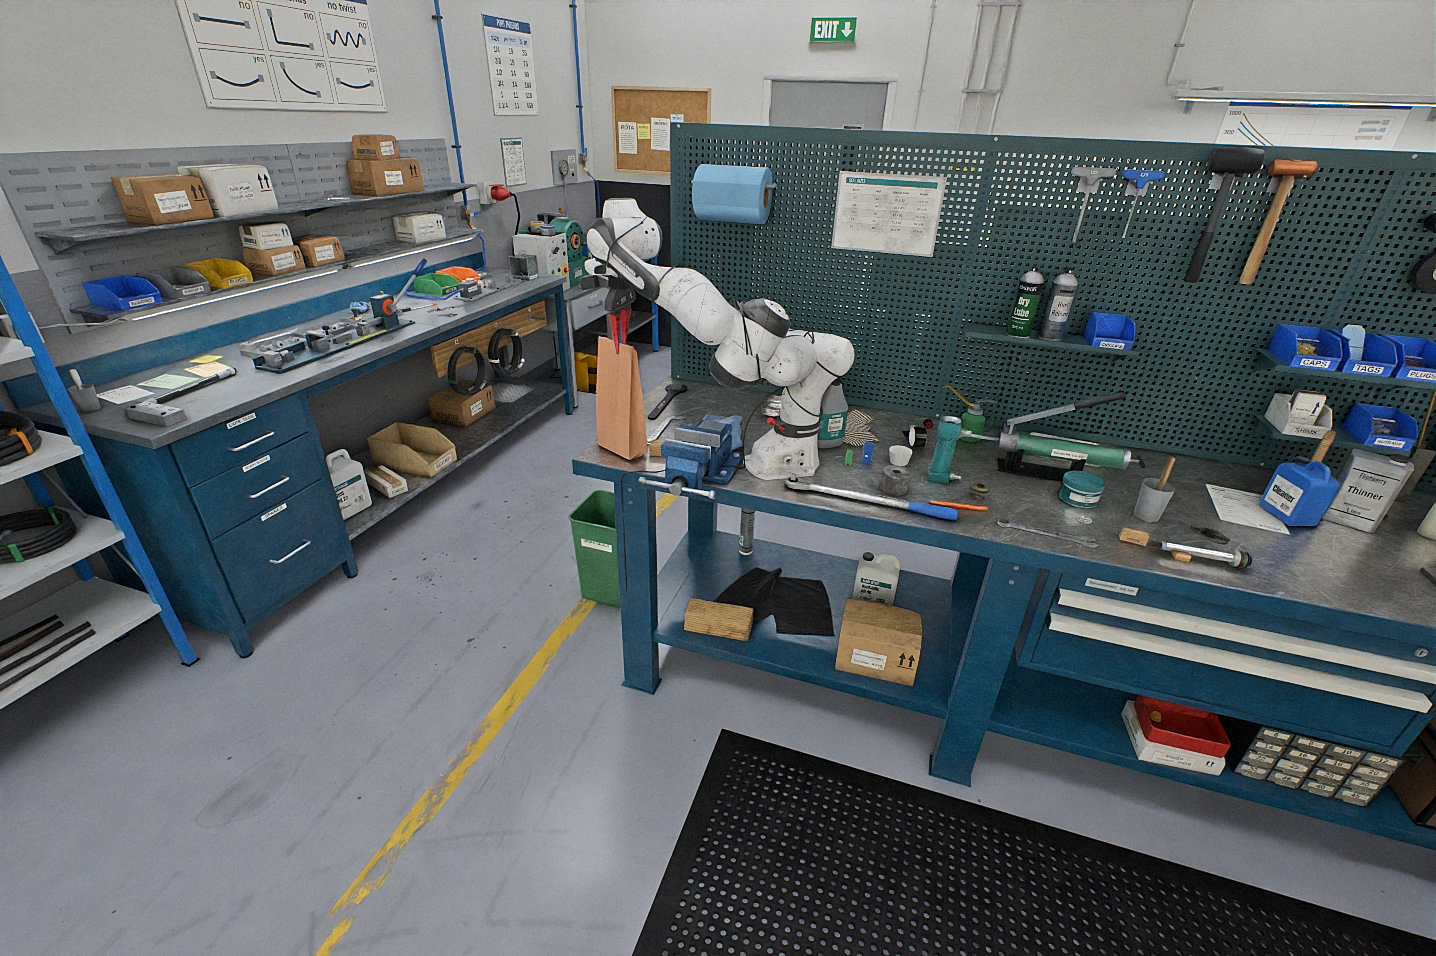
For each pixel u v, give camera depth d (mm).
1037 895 1715
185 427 1997
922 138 1862
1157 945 1617
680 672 2368
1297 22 3535
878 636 1970
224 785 1927
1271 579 1477
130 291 2272
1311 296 1761
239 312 2689
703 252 2215
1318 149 1607
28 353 1753
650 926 1626
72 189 2094
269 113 2660
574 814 1881
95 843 1767
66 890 1661
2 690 1861
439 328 2968
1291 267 1729
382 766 1997
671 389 2352
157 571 2278
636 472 1827
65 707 2152
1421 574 1512
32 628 2062
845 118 4423
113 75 2154
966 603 2349
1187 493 1814
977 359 2090
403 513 3227
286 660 2361
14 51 1922
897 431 2114
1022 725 1880
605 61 4741
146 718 2124
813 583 2418
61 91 2038
